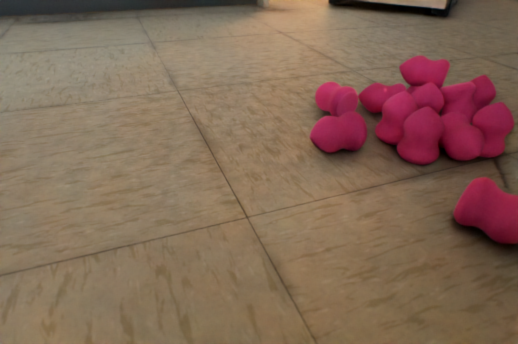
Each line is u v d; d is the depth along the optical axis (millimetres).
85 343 202
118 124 435
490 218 261
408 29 928
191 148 389
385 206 311
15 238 271
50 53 686
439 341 207
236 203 312
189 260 256
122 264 252
